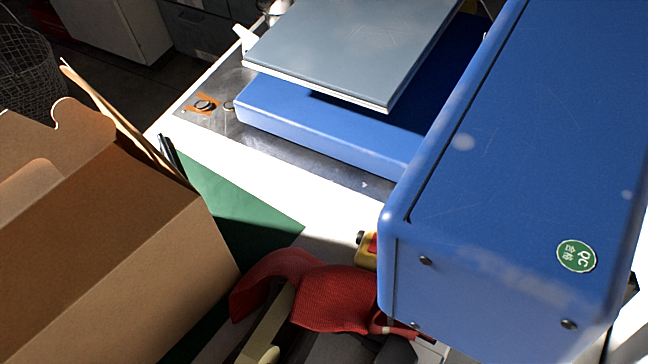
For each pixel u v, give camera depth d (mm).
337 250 557
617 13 231
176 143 681
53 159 382
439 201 179
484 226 171
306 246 564
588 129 192
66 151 388
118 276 390
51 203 391
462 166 187
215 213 603
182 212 411
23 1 2405
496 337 195
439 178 185
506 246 166
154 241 402
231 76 753
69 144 386
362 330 447
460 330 209
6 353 348
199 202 421
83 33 1953
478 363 469
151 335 467
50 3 2078
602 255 160
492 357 212
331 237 568
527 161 186
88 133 394
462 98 209
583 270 158
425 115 597
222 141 675
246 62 601
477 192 180
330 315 452
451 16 614
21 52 2152
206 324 519
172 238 418
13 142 352
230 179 634
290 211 595
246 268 554
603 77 208
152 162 463
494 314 182
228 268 513
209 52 1788
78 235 386
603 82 206
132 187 407
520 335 183
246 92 654
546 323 167
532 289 159
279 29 621
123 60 2047
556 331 168
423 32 589
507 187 180
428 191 182
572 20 231
